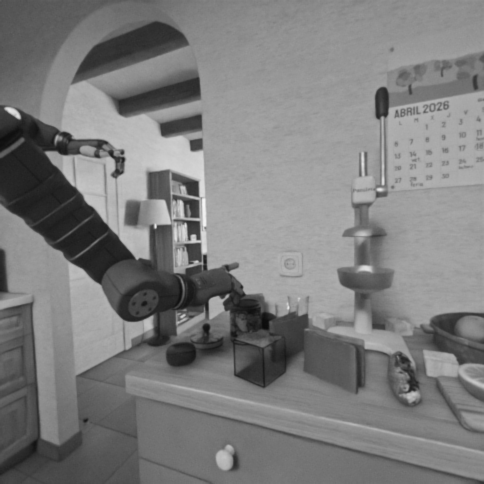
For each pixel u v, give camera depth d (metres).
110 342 2.739
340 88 0.861
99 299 2.628
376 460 0.427
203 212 4.170
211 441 0.540
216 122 1.029
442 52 0.755
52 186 0.336
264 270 0.988
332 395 0.486
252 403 0.475
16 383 1.424
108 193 2.741
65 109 2.331
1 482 1.365
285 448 0.482
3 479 1.382
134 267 0.417
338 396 0.483
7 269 1.577
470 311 0.765
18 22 1.427
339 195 0.879
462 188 0.757
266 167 0.965
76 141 0.748
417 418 0.421
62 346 1.508
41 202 0.337
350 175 0.863
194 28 1.043
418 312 0.813
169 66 2.333
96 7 1.221
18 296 1.443
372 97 0.829
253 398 0.485
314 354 0.551
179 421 0.567
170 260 3.252
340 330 0.739
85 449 1.561
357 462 0.438
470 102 0.738
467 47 0.734
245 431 0.511
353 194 0.602
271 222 0.969
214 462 0.540
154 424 0.593
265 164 0.966
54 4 1.320
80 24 1.271
